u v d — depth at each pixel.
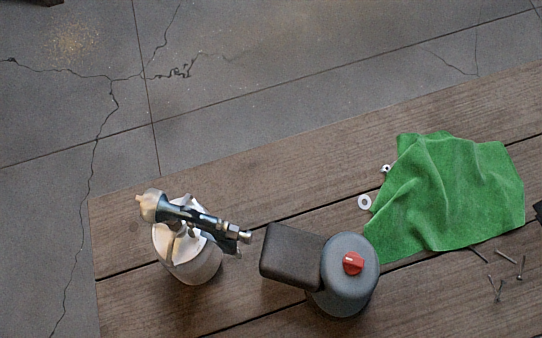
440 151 0.724
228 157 0.764
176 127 1.633
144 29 1.789
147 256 0.708
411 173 0.723
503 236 0.705
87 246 1.488
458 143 0.720
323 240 0.610
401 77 1.683
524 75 0.806
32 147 1.619
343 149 0.764
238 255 0.584
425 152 0.711
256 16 1.799
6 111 1.674
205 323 0.671
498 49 1.717
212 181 0.749
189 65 1.725
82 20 1.812
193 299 0.683
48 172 1.584
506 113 0.780
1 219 1.528
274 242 0.610
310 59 1.721
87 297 1.430
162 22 1.799
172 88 1.691
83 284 1.445
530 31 1.742
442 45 1.729
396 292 0.679
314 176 0.748
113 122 1.647
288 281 0.606
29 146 1.621
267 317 0.671
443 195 0.691
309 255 0.603
